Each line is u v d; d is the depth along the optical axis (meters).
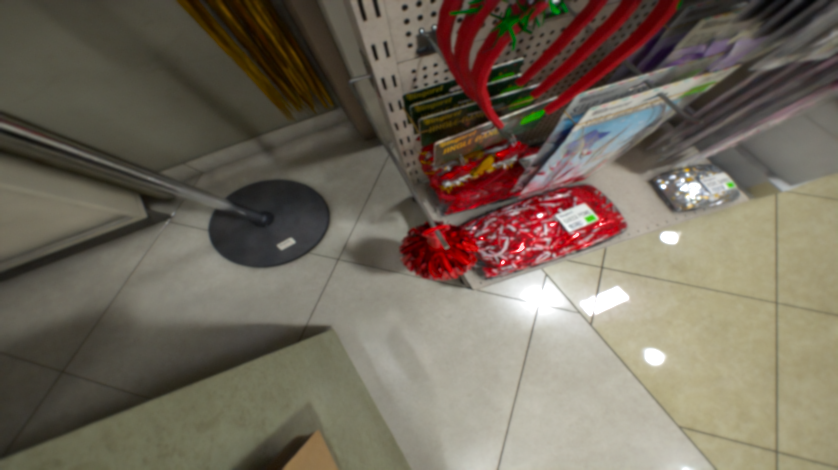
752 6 0.235
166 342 0.797
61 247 0.803
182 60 0.631
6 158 0.593
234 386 0.365
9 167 0.587
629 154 0.722
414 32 0.305
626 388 0.705
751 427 0.667
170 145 0.827
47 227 0.734
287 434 0.390
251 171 0.969
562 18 0.351
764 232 0.815
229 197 0.916
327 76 0.748
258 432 0.353
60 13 0.487
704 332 0.738
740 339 0.728
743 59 0.577
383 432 0.618
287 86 0.799
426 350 0.757
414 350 0.758
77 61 0.558
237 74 0.710
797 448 0.650
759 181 0.659
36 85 0.568
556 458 0.666
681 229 0.830
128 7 0.515
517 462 0.667
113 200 0.762
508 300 0.788
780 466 0.641
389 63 0.333
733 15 0.298
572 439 0.676
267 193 0.908
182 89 0.690
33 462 0.191
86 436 0.221
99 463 0.218
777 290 0.763
